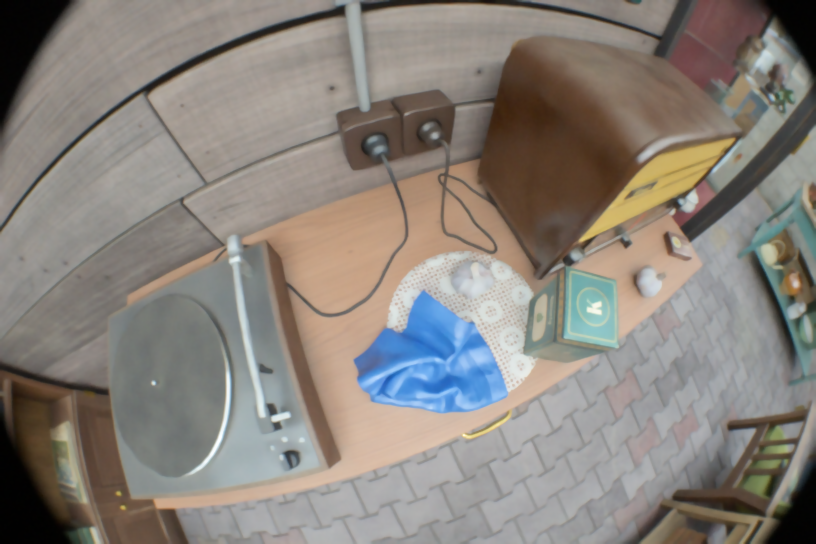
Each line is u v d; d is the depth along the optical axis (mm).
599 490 820
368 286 433
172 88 203
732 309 1157
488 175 442
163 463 226
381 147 353
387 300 424
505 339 400
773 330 1068
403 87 355
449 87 381
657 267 458
